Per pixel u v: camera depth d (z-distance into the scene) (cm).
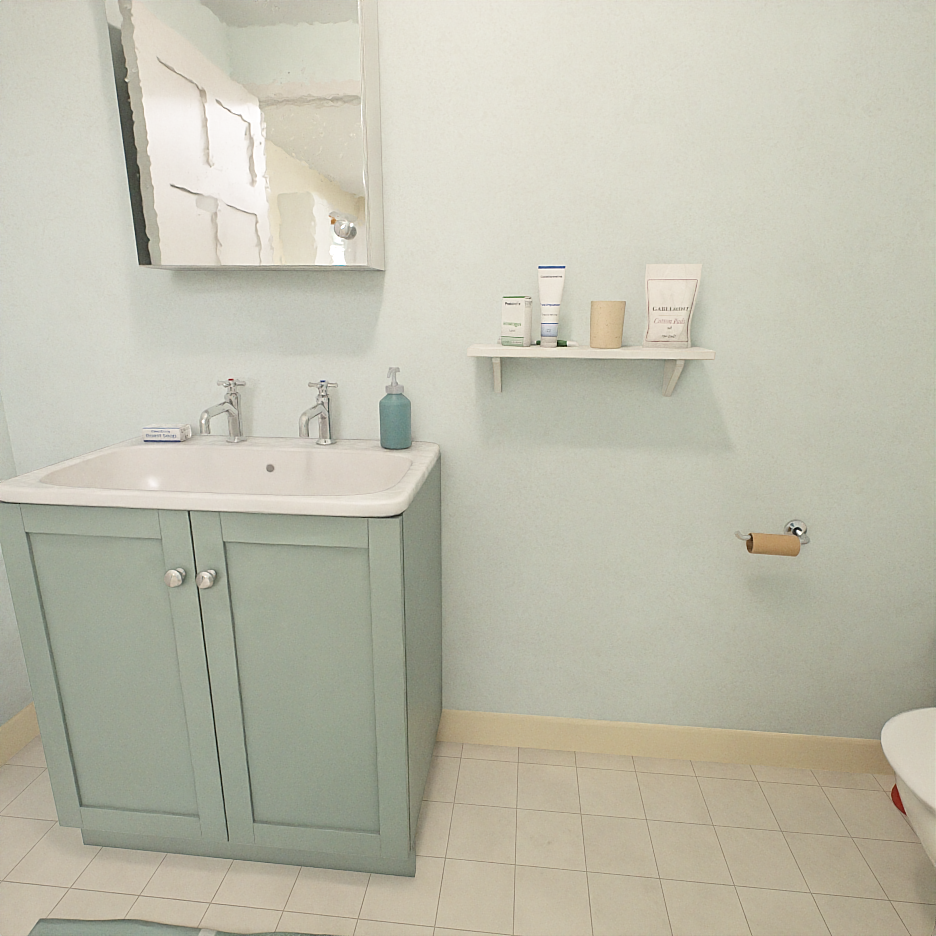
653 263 130.2
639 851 133.3
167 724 117.9
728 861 131.0
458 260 134.1
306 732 115.0
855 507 139.3
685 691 155.9
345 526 102.2
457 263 134.3
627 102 122.8
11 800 146.1
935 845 95.6
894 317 128.1
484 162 128.4
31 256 143.8
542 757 161.0
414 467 121.1
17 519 108.4
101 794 124.3
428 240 133.7
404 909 120.2
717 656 152.4
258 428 149.2
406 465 130.6
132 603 111.5
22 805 144.6
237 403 140.8
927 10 113.9
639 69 121.1
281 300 140.4
